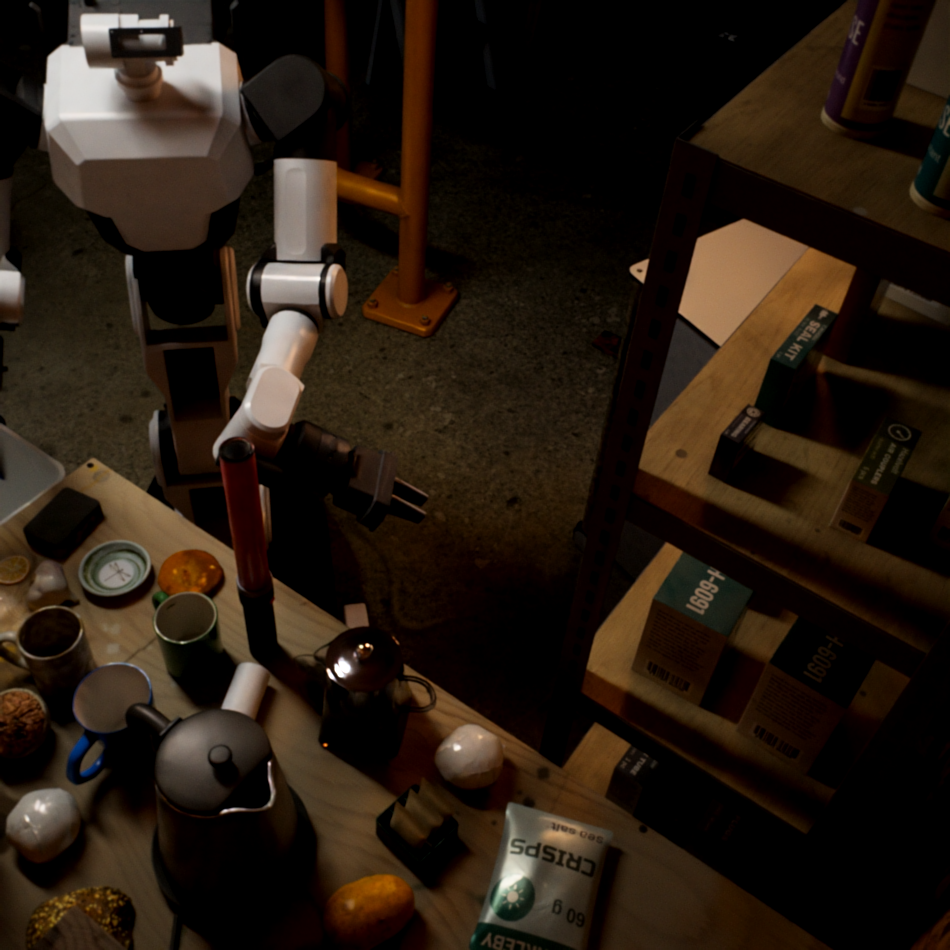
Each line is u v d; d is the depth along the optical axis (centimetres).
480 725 142.6
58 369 308.7
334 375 315.0
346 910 118.6
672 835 176.0
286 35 447.6
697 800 180.4
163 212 159.2
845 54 87.1
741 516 115.2
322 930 123.9
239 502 122.9
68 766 127.1
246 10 366.8
